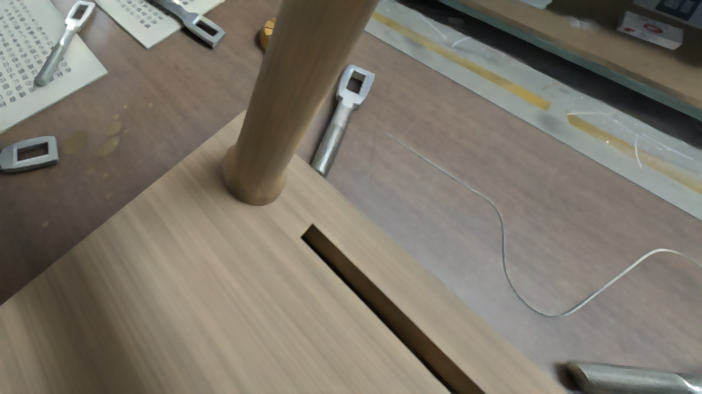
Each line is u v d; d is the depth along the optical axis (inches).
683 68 43.12
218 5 16.76
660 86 41.83
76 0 17.45
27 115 12.74
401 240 9.60
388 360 6.80
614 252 9.22
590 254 9.21
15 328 7.36
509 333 8.19
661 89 41.86
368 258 7.99
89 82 13.70
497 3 52.62
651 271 8.90
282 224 8.55
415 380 6.60
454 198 10.30
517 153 11.16
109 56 14.75
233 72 13.89
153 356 6.97
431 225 9.83
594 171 10.68
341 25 4.94
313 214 8.68
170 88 13.47
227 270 7.93
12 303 7.67
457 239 9.56
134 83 13.71
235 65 14.14
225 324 7.28
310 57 5.47
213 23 15.26
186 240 8.39
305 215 8.67
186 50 14.82
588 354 7.89
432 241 9.56
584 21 49.32
